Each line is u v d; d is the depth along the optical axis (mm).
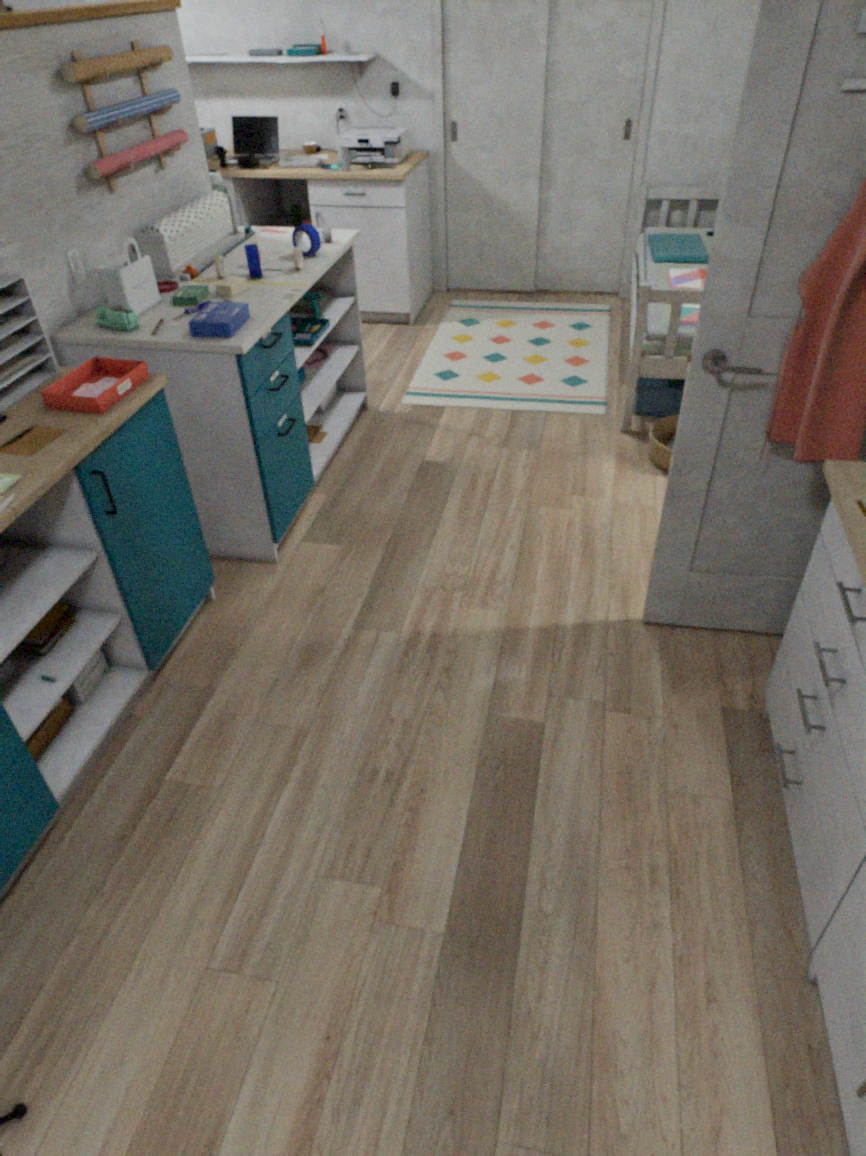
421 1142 1562
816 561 1967
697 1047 1682
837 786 1669
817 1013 1731
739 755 2283
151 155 3023
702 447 2284
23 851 1975
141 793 2239
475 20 4603
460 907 1940
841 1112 1587
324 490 3513
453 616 2805
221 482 2895
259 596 2928
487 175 5094
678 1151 1541
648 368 3642
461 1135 1570
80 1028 1750
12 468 1929
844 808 1619
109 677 2468
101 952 1882
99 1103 1636
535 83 4733
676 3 4361
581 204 5124
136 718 2465
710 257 1972
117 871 2048
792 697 2051
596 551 3089
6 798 1893
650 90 4616
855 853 1541
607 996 1767
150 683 2585
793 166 1822
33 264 2541
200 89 5107
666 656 2613
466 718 2423
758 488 2347
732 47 4430
